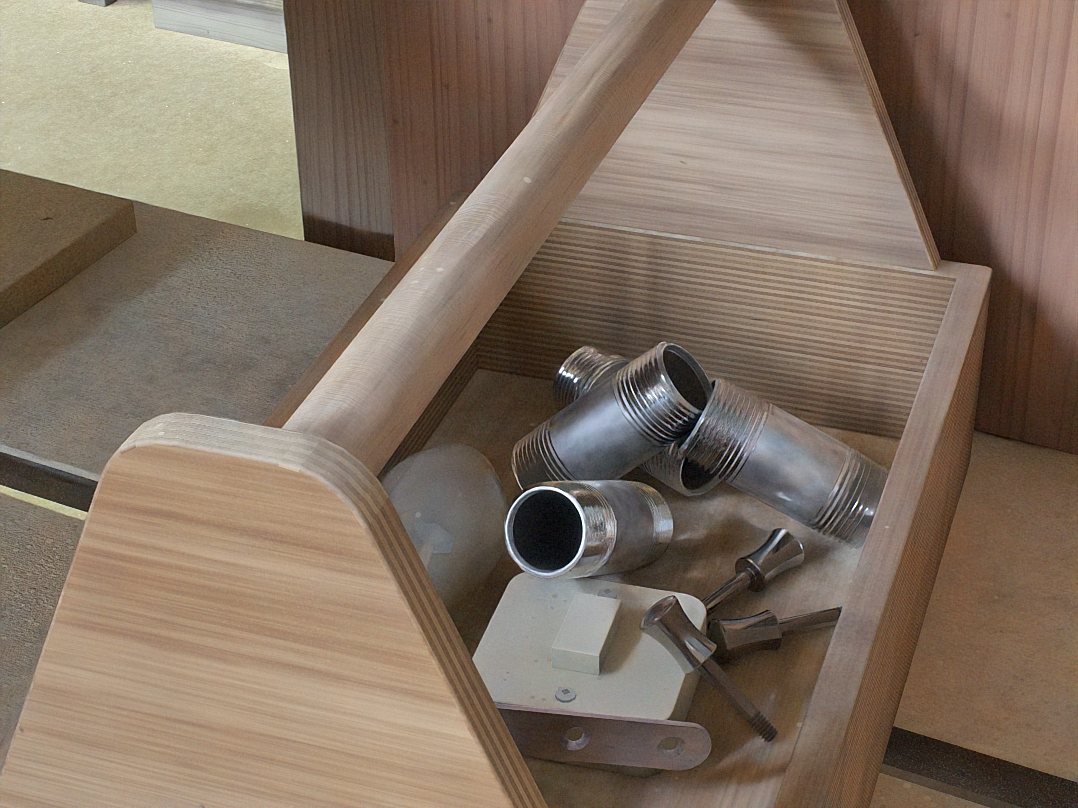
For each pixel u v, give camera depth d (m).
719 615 0.724
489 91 0.868
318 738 0.443
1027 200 0.778
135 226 0.999
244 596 0.428
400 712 0.431
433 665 0.420
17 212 0.984
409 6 0.866
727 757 0.662
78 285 0.959
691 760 0.635
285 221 2.090
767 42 0.745
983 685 0.708
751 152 0.771
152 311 0.937
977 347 0.765
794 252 0.788
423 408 0.484
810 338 0.805
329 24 0.961
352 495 0.406
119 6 2.595
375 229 1.011
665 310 0.820
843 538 0.745
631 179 0.794
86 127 2.290
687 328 0.821
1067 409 0.815
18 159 2.223
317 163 1.007
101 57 2.457
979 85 0.764
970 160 0.781
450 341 0.494
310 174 1.012
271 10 2.433
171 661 0.446
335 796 0.451
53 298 0.949
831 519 0.738
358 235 1.018
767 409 0.739
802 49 0.742
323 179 1.010
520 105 0.865
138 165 2.206
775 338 0.810
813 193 0.771
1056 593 0.751
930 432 0.680
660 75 0.644
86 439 0.848
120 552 0.433
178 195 2.143
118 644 0.449
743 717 0.665
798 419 0.745
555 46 0.842
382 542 0.410
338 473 0.407
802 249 0.785
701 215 0.792
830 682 0.574
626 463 0.750
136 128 2.285
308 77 0.983
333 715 0.438
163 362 0.899
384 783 0.444
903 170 0.760
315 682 0.434
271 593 0.425
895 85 0.780
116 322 0.929
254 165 2.201
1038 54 0.747
